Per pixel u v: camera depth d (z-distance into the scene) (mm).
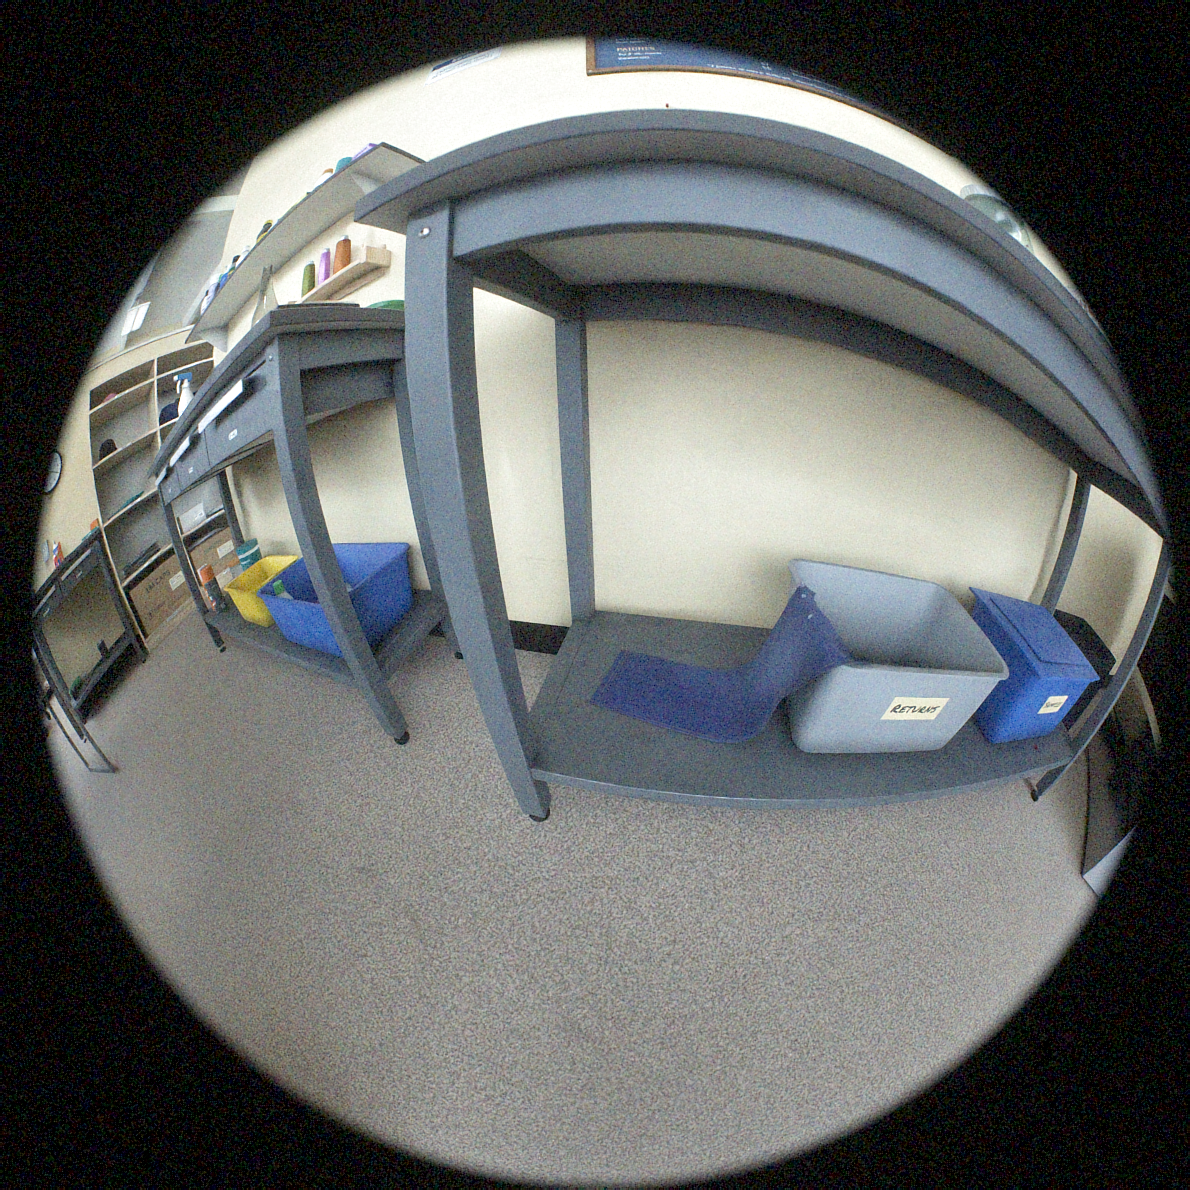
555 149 92
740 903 459
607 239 265
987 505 499
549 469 744
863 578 580
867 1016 193
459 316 213
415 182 98
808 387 531
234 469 918
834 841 521
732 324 454
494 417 698
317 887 413
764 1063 184
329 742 726
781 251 233
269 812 516
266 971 196
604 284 444
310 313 280
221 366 254
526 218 150
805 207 105
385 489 848
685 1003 316
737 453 643
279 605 650
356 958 318
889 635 616
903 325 315
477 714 843
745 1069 183
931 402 446
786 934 390
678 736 548
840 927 370
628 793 486
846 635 643
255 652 1008
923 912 322
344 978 273
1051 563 460
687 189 120
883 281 206
